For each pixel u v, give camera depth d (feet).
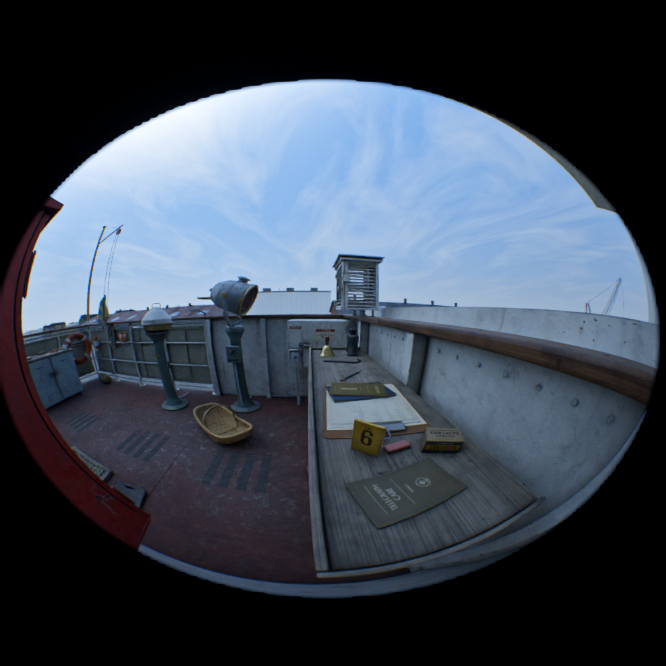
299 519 1.771
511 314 1.362
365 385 2.035
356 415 1.453
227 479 2.613
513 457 0.690
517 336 0.901
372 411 1.513
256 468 3.133
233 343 5.483
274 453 3.754
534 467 0.473
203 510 1.552
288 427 4.990
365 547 0.265
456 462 0.767
